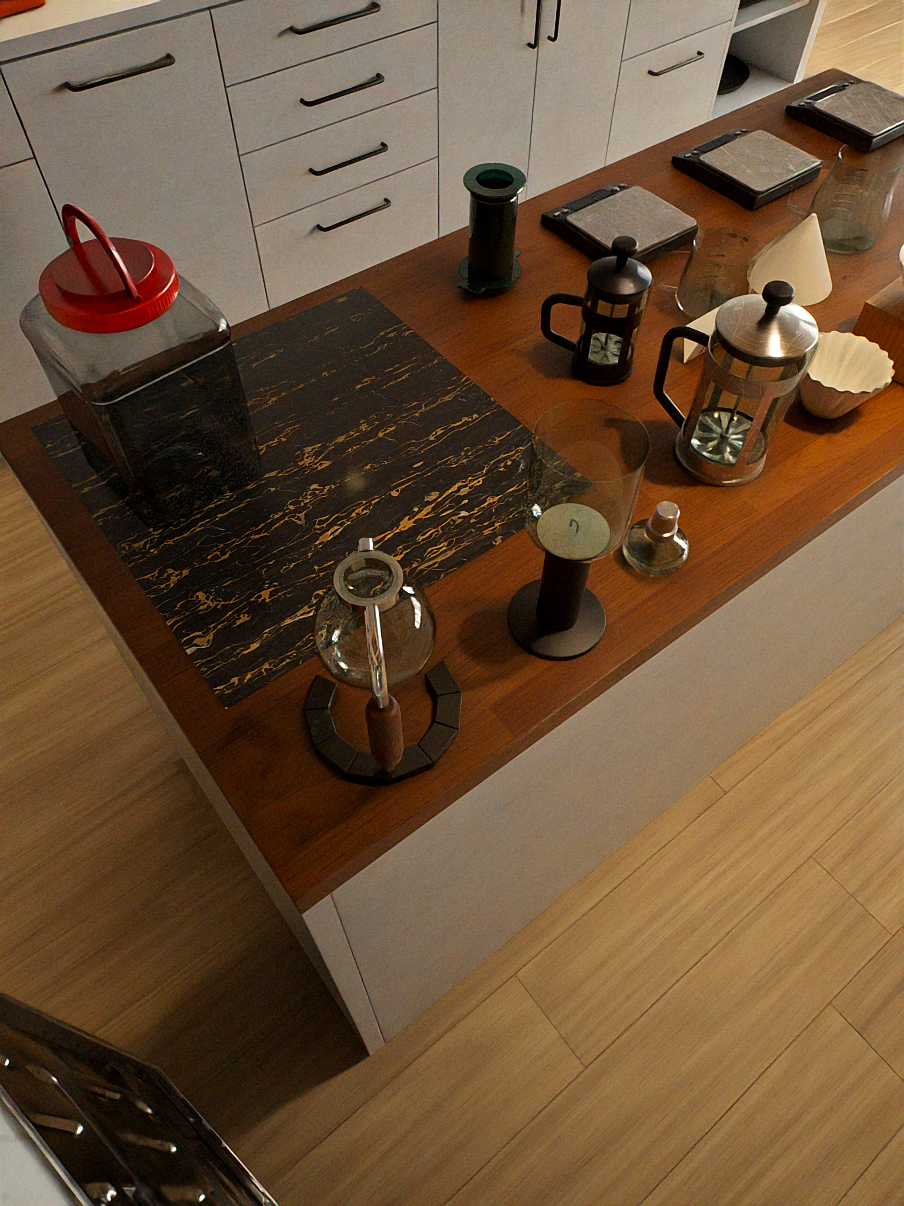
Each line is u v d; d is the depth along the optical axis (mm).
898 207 1313
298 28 1931
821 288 1168
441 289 1183
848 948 1539
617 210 1246
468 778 767
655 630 855
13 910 1563
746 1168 1347
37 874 1601
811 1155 1358
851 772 1738
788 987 1500
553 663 831
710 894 1592
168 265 780
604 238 1204
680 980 1504
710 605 889
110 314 738
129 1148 854
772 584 997
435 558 904
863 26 3823
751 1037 1454
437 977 1333
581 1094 1402
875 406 1051
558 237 1260
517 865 1152
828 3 3966
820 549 1030
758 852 1639
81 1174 670
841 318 1153
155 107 1852
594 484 971
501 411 1038
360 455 992
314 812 740
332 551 908
